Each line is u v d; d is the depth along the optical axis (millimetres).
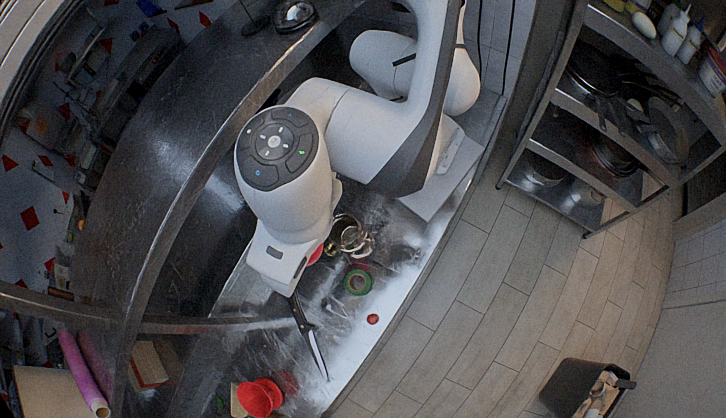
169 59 1925
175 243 697
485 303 1379
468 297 1411
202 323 516
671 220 1161
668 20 251
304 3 390
